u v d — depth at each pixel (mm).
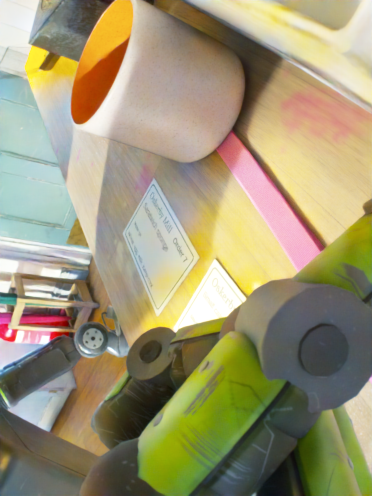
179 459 51
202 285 247
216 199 249
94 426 93
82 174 428
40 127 1912
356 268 54
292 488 57
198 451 51
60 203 2223
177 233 275
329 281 54
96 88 261
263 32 88
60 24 371
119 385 94
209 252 248
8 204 2096
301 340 51
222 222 242
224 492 50
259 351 52
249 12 58
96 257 371
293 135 207
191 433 52
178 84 207
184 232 269
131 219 327
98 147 405
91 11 344
